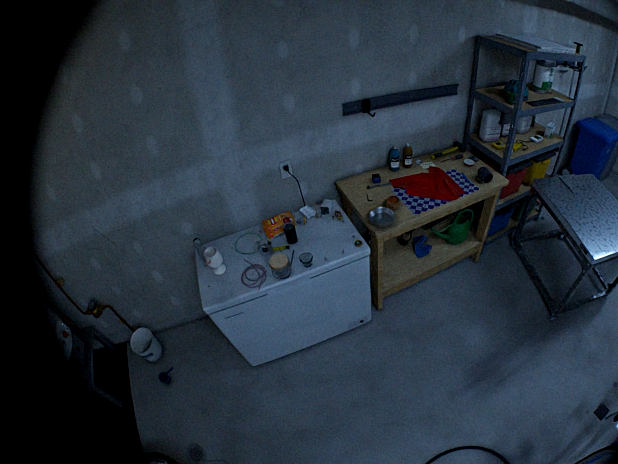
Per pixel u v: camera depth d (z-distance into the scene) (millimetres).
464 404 1714
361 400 1771
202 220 1756
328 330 2030
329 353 2049
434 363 1979
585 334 2007
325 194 2143
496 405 1678
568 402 1585
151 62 1101
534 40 1912
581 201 2111
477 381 1841
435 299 2412
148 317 1897
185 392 1658
